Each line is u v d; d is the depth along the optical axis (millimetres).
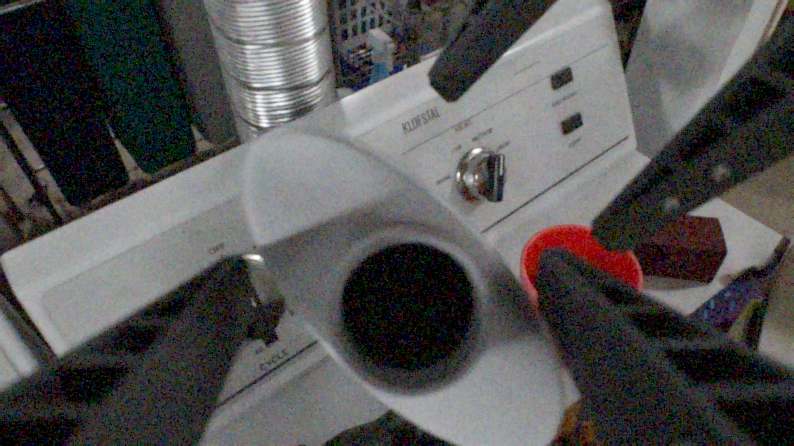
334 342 96
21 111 1507
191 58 1722
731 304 605
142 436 68
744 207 1983
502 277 114
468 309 254
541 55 647
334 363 566
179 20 1630
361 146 120
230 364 105
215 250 483
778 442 66
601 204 710
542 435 117
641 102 974
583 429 516
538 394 115
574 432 514
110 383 75
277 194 112
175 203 469
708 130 127
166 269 464
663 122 959
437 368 104
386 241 95
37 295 420
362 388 548
